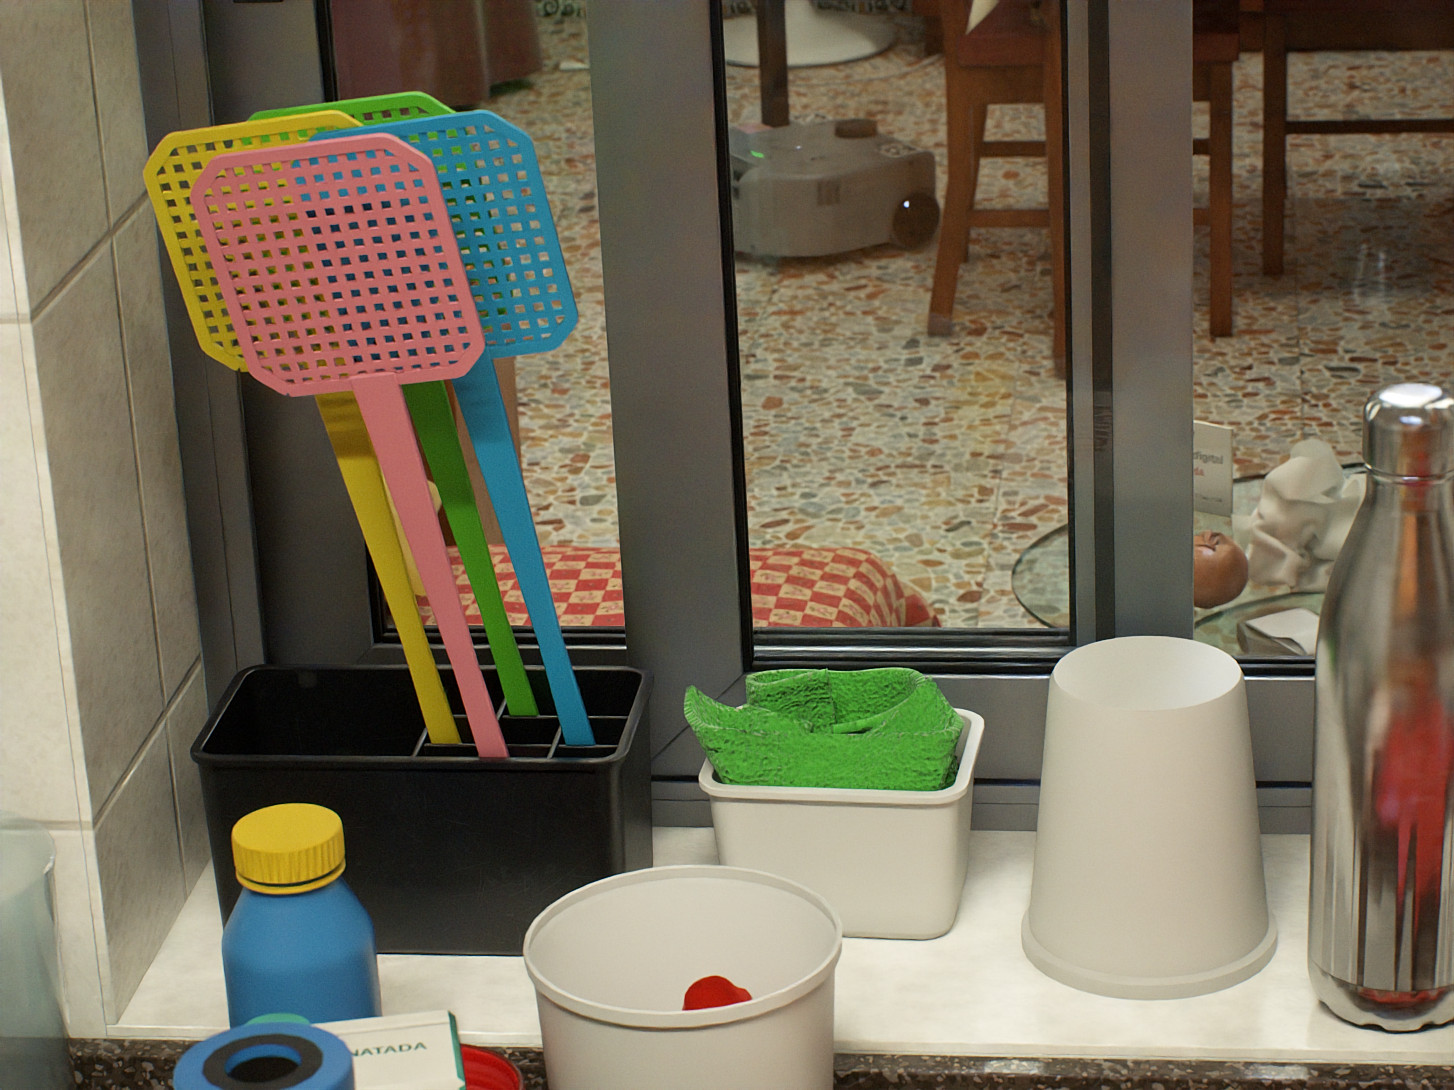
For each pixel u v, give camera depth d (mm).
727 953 1691
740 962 1690
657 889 1682
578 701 1817
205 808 1834
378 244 1630
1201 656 1790
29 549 1708
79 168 1736
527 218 1653
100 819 1770
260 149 1608
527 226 1656
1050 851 1787
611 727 1861
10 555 1711
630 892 1679
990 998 1781
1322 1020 1746
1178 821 1750
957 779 1809
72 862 1766
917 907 1826
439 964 1839
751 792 1809
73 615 1728
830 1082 1632
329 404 1724
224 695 1883
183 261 1684
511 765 1794
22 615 1721
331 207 1620
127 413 1812
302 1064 1347
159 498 1866
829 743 1823
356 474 1747
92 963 1786
